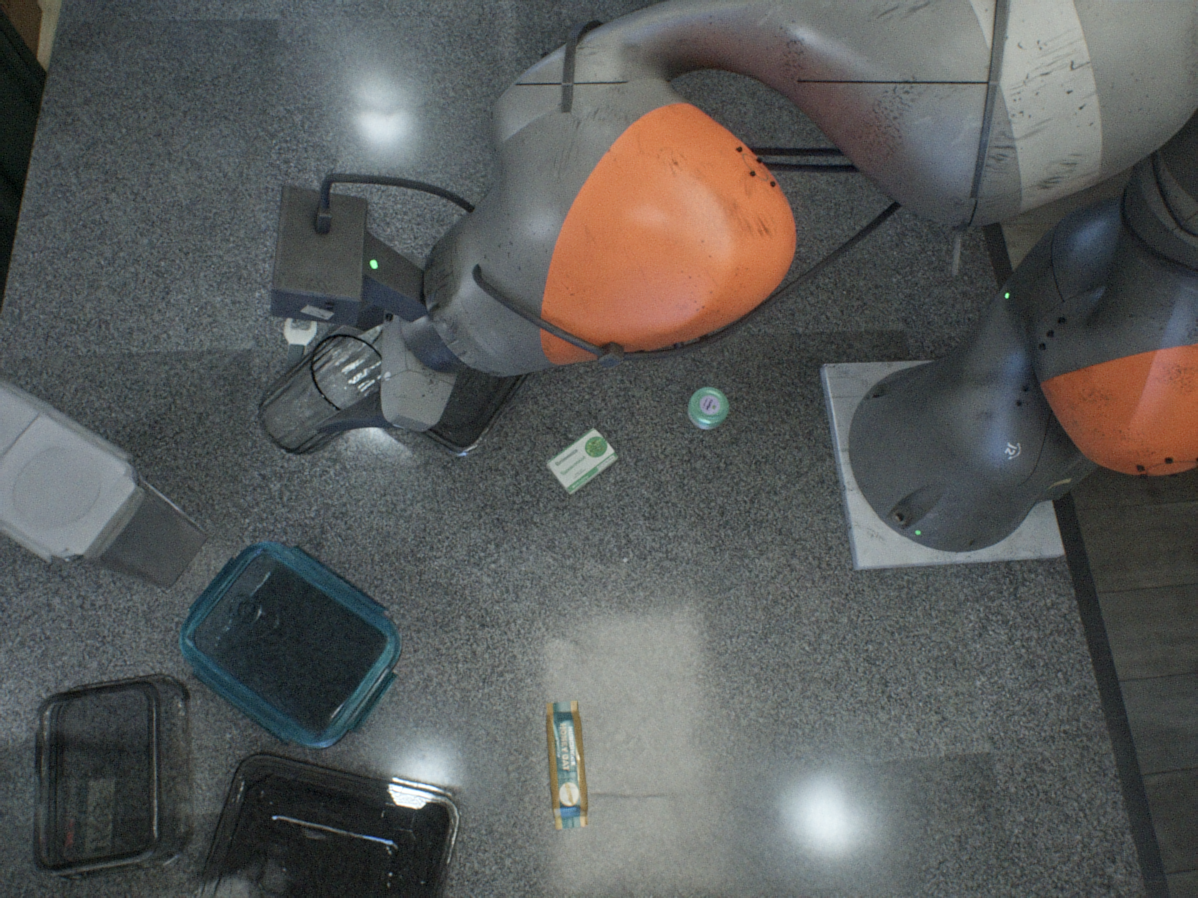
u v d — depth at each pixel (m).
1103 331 0.613
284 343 1.045
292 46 1.198
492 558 0.976
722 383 1.073
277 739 0.894
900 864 0.899
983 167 0.353
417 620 0.946
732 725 0.935
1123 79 0.327
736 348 1.091
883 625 0.985
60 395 1.001
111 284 1.054
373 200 1.123
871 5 0.349
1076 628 1.001
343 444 1.008
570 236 0.399
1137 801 0.942
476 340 0.475
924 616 0.992
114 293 1.050
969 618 0.995
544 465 1.018
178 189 1.106
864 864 0.897
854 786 0.923
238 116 1.152
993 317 0.805
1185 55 0.325
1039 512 1.028
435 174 1.144
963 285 1.150
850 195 1.185
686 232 0.383
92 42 1.176
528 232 0.413
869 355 1.102
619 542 0.994
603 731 0.922
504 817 0.886
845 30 0.356
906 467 0.945
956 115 0.342
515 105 0.412
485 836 0.878
